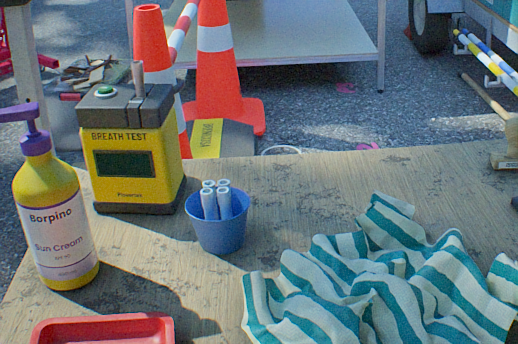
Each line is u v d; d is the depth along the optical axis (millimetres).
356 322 475
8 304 520
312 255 611
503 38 2845
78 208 550
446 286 563
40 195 513
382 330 503
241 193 673
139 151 674
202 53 2540
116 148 673
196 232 637
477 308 532
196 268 614
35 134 521
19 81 800
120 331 498
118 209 699
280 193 772
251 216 718
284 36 3282
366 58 3042
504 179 813
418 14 3842
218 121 2430
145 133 669
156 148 677
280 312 538
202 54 2541
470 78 3217
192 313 545
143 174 684
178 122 1213
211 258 633
